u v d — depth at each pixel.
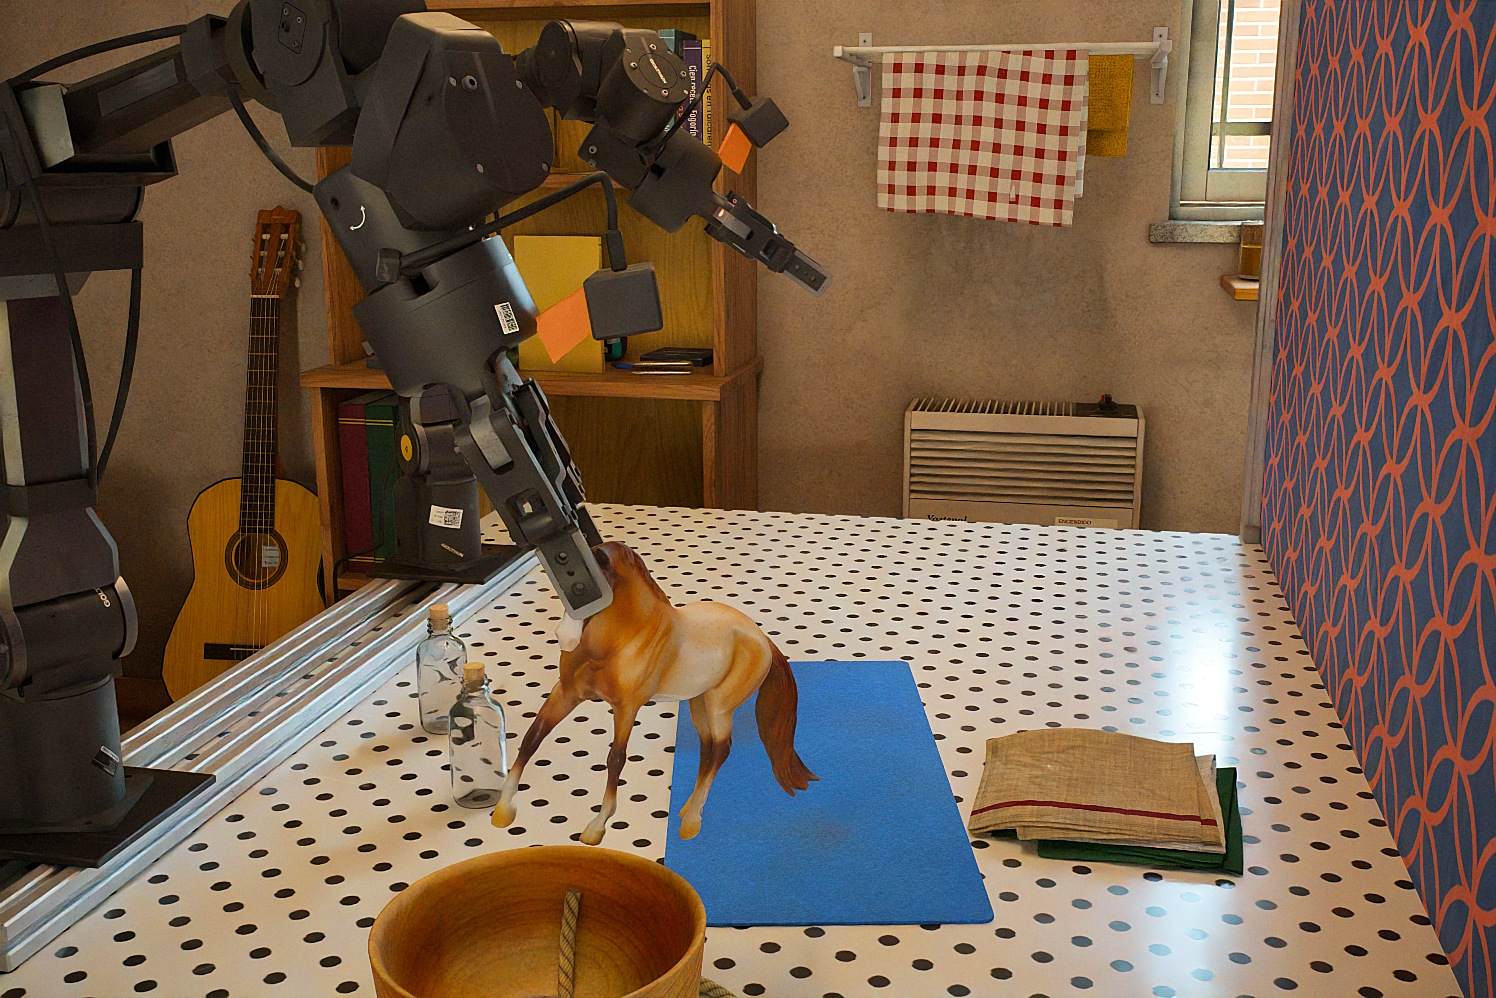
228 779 1.042
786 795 1.042
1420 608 0.934
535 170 0.612
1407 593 0.971
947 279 2.519
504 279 0.646
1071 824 0.967
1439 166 0.939
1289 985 0.809
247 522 2.664
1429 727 0.898
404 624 1.340
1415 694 0.937
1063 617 1.441
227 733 1.162
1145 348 2.476
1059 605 1.479
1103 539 1.726
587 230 2.613
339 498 2.528
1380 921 0.875
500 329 0.639
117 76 0.727
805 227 2.550
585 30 1.155
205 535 2.677
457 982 0.749
